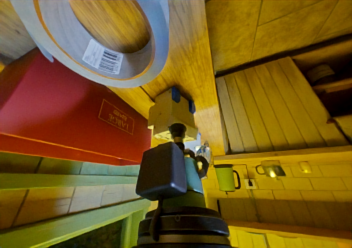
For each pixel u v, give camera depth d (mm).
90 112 175
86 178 447
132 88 218
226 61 1129
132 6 115
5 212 280
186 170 101
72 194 407
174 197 87
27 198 314
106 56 145
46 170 356
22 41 142
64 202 381
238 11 793
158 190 76
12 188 291
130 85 148
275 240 1008
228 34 918
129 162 328
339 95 935
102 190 501
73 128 150
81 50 124
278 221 1043
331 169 1029
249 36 934
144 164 95
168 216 69
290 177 1111
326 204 975
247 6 771
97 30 133
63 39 107
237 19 833
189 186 92
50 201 352
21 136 108
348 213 917
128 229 675
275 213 1074
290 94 871
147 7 81
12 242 270
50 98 132
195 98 247
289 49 1032
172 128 160
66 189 392
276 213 1065
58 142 133
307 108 799
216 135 459
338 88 839
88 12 119
